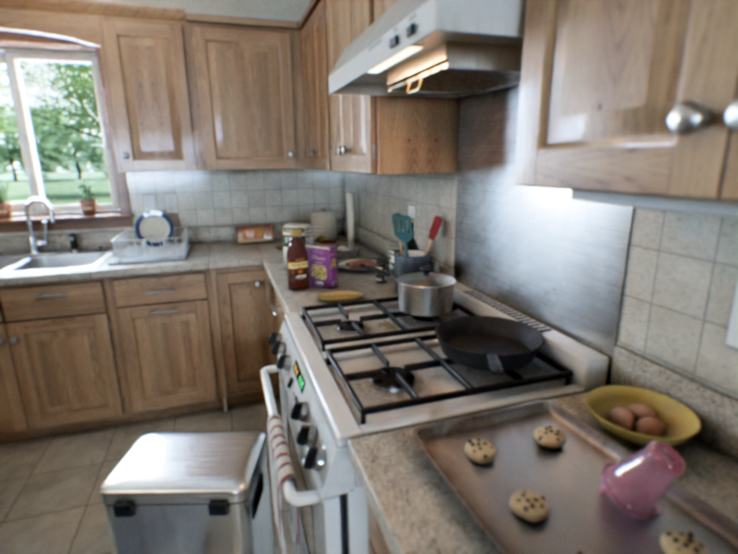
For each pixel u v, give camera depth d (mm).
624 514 638
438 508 679
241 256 2500
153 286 2344
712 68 469
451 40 931
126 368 2417
